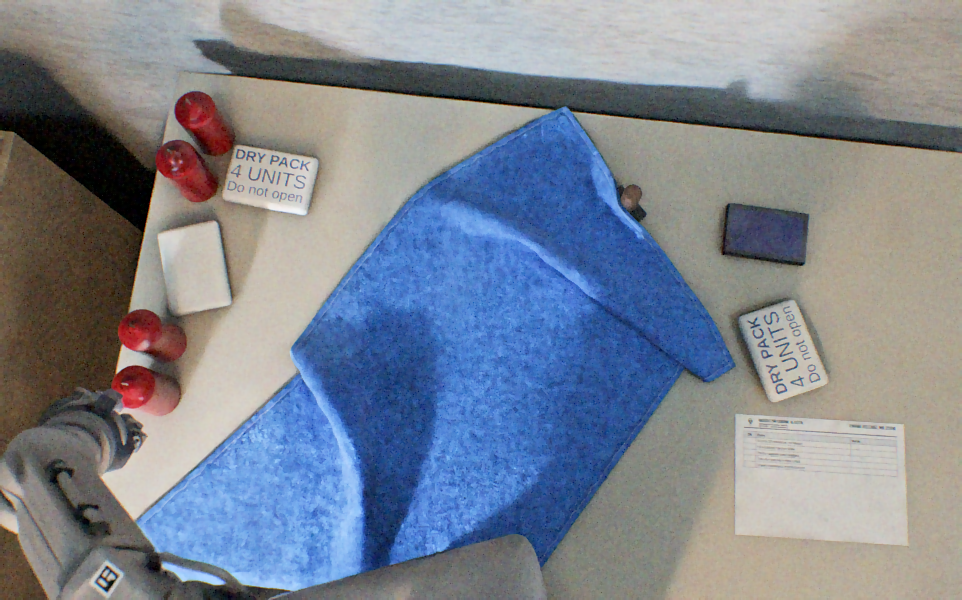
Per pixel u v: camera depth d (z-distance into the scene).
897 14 0.917
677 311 1.042
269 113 1.119
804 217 1.073
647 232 1.061
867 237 1.079
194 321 1.063
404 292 1.064
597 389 1.038
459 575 0.794
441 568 0.801
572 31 1.025
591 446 1.025
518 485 1.016
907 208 1.087
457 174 1.095
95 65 1.267
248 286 1.072
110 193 1.885
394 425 1.031
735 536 1.007
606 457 1.022
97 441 0.678
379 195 1.095
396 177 1.100
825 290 1.066
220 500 1.015
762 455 1.024
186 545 1.004
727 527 1.009
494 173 1.095
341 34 1.095
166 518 1.011
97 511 0.512
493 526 1.007
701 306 1.044
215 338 1.059
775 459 1.023
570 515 1.009
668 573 0.999
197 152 1.026
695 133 1.109
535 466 1.020
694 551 1.003
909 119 1.139
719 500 1.015
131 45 1.192
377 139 1.110
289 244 1.082
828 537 1.005
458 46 1.091
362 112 1.118
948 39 0.951
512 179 1.093
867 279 1.068
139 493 1.021
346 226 1.087
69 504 0.526
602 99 1.186
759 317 1.041
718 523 1.010
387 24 1.059
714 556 1.002
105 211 1.387
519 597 0.785
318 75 1.215
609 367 1.044
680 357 1.032
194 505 1.014
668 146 1.106
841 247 1.077
